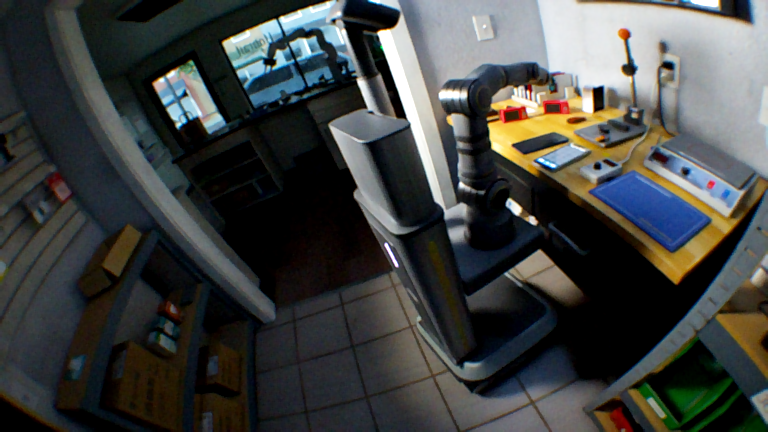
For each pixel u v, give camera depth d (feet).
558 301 4.181
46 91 1.652
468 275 2.404
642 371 1.520
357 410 3.563
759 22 0.681
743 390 0.615
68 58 1.588
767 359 0.531
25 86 1.361
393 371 3.984
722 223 1.318
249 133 7.842
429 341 3.625
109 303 2.192
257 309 4.983
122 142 2.735
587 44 2.813
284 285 6.044
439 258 1.953
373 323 4.779
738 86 1.290
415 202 1.675
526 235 2.578
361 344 4.495
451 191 4.611
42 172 1.984
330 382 4.021
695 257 1.246
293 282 6.053
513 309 3.487
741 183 1.237
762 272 0.765
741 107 1.366
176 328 3.298
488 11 3.048
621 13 2.047
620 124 2.421
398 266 2.319
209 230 5.129
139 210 3.252
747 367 0.625
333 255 6.442
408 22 2.952
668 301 2.515
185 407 2.339
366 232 6.798
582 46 2.911
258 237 7.876
